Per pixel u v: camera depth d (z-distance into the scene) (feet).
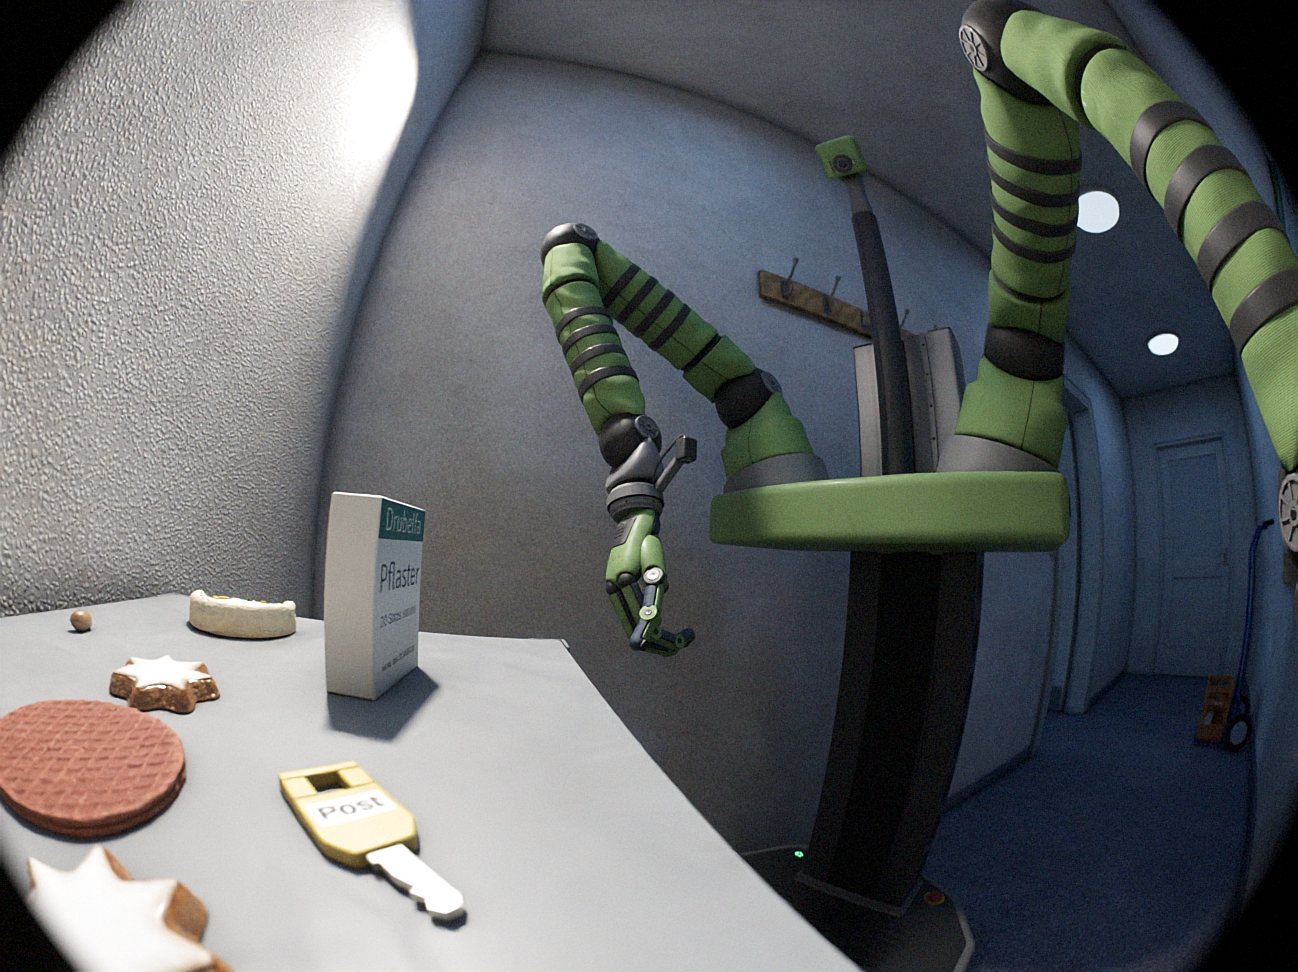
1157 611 6.493
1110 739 4.168
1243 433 3.607
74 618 0.345
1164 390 6.346
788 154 3.878
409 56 1.574
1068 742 4.700
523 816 0.360
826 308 3.633
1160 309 3.987
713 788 3.036
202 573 1.146
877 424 2.493
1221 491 4.616
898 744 2.095
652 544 1.520
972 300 4.749
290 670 0.621
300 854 0.213
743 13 2.380
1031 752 4.683
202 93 0.409
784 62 2.943
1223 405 4.243
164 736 0.248
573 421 2.928
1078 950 0.906
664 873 0.288
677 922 0.226
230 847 0.178
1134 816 2.063
